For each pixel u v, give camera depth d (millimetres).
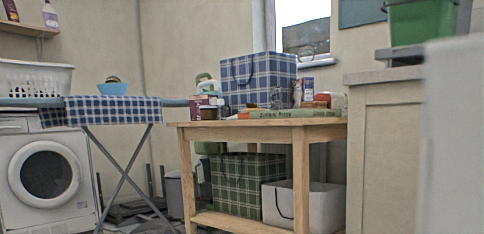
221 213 2037
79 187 2477
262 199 1783
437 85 467
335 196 1598
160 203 2968
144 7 3127
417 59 1264
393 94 1217
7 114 2124
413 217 1255
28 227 2292
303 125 1345
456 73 449
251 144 2229
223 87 2051
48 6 2570
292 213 1656
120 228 2675
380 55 1253
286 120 1334
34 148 2226
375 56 1265
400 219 1288
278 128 1432
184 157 1888
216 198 2054
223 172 1969
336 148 2083
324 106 1702
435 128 479
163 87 3142
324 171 2110
